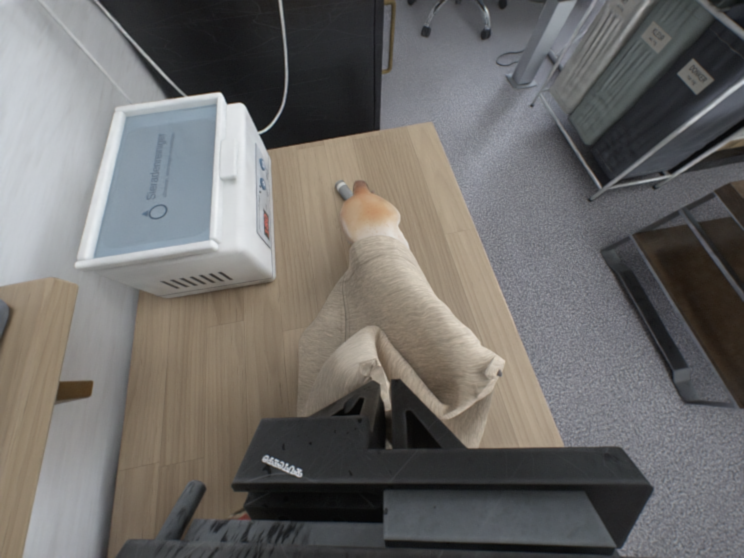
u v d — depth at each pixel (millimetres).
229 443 270
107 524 263
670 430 889
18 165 247
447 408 154
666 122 906
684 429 889
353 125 634
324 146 411
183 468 264
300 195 379
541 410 271
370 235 211
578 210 1207
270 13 417
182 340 310
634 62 965
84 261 225
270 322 314
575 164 1301
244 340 307
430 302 164
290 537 56
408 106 1486
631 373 956
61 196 280
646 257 953
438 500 54
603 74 1078
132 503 255
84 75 337
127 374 316
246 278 301
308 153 407
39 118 274
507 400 275
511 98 1480
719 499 820
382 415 105
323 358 262
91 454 261
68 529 231
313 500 64
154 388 292
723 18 727
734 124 932
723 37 746
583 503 50
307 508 63
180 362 301
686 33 819
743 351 821
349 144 410
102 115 353
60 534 225
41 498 218
